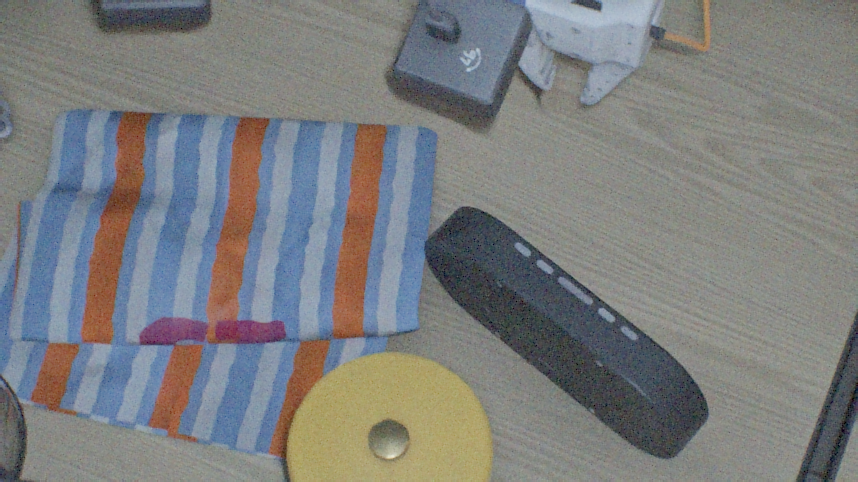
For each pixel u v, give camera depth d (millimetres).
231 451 933
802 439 930
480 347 955
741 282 968
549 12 785
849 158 997
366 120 1013
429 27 738
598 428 935
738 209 986
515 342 940
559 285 892
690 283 968
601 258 975
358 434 781
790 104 1012
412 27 753
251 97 1020
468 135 1008
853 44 1028
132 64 1031
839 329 955
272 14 1043
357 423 783
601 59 806
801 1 1040
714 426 934
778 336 954
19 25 1043
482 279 910
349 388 792
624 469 925
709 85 1018
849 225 980
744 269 971
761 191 990
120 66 1030
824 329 955
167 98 1021
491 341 956
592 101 867
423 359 799
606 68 832
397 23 1039
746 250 975
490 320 943
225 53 1033
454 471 775
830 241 977
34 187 999
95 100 1021
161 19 783
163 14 776
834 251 974
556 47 807
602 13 783
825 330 955
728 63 1024
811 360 948
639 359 875
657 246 977
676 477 923
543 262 897
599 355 877
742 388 942
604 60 807
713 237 979
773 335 954
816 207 985
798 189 990
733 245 977
